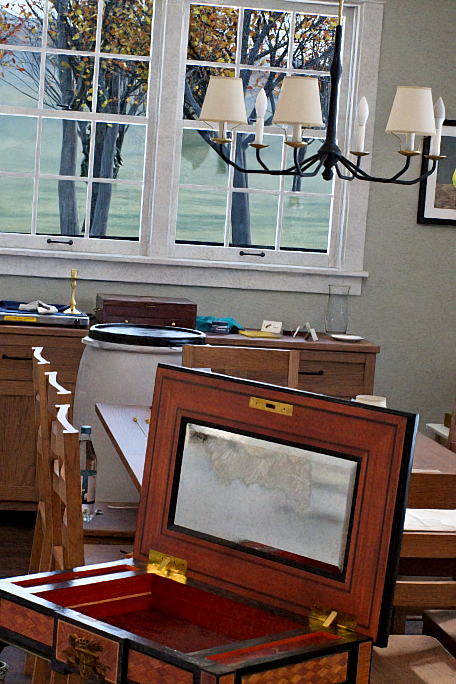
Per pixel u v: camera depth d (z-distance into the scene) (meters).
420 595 3.381
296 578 3.024
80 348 6.570
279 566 3.057
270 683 2.706
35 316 6.573
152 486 3.321
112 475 5.536
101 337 5.577
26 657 4.782
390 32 7.123
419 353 7.322
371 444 2.915
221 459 3.190
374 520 2.899
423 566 3.623
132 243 7.101
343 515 2.957
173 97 6.984
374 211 7.208
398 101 4.072
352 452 2.945
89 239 7.067
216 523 3.189
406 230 7.243
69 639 2.868
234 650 2.745
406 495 2.876
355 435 2.943
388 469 2.884
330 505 2.981
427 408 7.360
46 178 7.013
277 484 3.079
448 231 7.277
